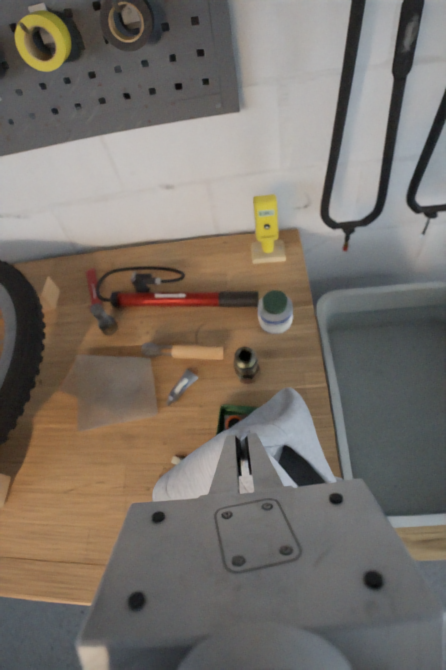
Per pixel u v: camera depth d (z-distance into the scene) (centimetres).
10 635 110.5
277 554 13.0
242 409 52.3
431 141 47.8
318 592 11.1
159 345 59.1
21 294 60.8
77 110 51.3
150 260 72.7
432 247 76.7
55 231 74.7
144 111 51.6
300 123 55.2
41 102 50.1
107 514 47.6
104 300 67.3
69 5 40.3
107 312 67.2
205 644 9.8
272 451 34.7
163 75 47.4
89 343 64.0
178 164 61.6
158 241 77.5
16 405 50.4
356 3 35.1
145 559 13.6
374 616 10.0
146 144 58.4
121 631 10.7
